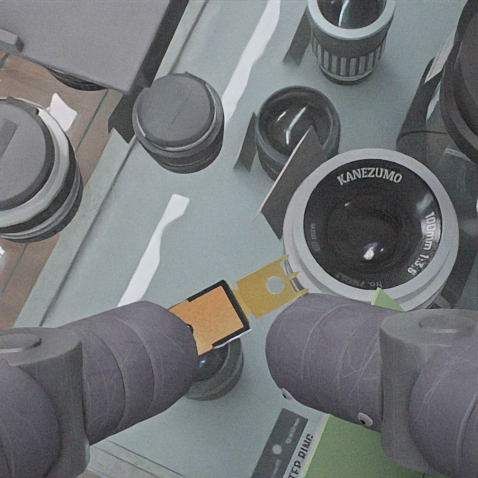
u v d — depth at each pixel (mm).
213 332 280
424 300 451
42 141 485
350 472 208
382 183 459
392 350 145
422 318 153
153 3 278
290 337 164
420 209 454
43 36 279
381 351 150
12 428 131
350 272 451
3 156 485
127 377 156
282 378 166
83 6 280
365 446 211
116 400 154
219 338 279
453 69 266
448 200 444
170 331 165
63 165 495
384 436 151
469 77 248
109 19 278
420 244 451
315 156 519
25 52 278
